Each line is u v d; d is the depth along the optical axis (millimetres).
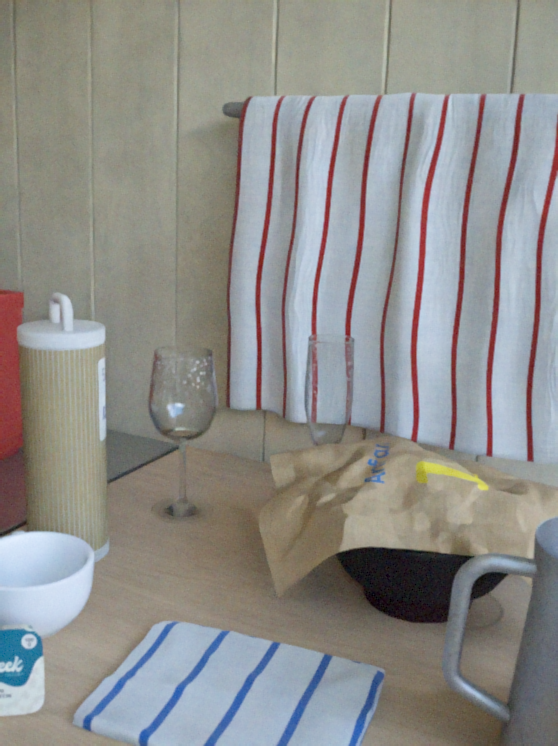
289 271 911
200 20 1014
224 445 1127
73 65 1118
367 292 893
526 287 808
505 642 675
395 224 864
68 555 703
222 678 600
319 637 675
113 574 769
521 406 838
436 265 845
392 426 905
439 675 626
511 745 514
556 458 832
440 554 616
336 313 911
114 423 1212
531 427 835
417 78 904
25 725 550
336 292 906
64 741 536
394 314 867
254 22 981
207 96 1031
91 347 737
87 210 1157
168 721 550
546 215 781
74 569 699
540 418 827
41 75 1147
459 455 971
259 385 980
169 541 844
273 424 1083
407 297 852
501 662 646
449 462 704
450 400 877
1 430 1041
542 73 843
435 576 637
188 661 621
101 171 1132
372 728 562
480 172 807
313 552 655
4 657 558
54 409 733
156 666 613
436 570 630
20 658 560
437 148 820
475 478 691
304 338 924
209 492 980
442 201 832
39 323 765
